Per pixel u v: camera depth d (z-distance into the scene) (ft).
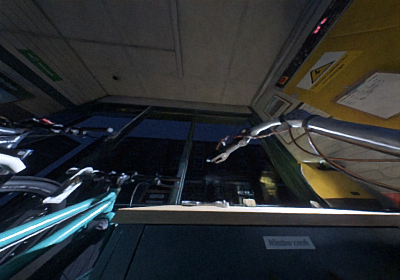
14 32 3.653
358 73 1.440
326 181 2.130
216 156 1.874
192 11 4.141
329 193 2.024
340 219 0.794
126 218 0.686
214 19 4.309
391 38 1.205
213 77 6.282
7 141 1.240
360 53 1.440
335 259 0.650
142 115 5.539
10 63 3.283
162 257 0.595
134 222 0.674
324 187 2.106
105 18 4.344
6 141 1.235
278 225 0.788
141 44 5.036
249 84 6.605
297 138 3.840
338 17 1.743
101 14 4.253
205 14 4.200
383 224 0.793
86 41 4.939
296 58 2.497
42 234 1.681
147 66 5.844
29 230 0.617
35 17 4.050
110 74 6.250
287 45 4.698
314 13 3.757
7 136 1.251
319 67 1.954
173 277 0.545
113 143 3.844
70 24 4.511
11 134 1.276
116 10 4.157
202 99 7.620
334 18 1.799
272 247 0.667
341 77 1.618
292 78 2.585
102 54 5.408
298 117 1.127
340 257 0.659
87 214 0.966
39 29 4.174
